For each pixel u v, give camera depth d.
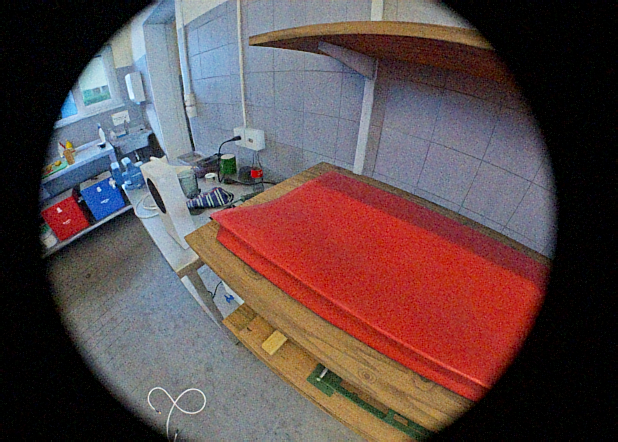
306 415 0.822
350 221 0.476
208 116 1.141
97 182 1.631
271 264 0.348
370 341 0.253
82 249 1.647
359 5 0.405
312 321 0.295
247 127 0.963
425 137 0.501
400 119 0.523
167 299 1.347
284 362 0.554
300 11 0.507
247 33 0.671
